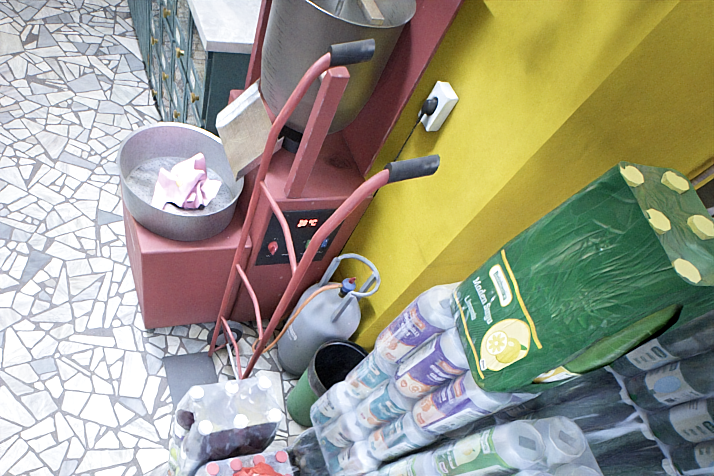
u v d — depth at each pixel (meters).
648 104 0.794
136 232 1.292
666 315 0.308
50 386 1.583
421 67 0.986
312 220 1.278
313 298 1.428
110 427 1.571
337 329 1.424
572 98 0.767
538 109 0.826
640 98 0.775
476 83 0.939
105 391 1.618
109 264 1.831
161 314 1.618
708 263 0.281
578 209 0.320
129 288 1.806
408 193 1.199
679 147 0.941
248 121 1.214
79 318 1.709
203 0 1.270
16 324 1.647
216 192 1.387
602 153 0.898
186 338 1.771
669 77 0.744
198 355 1.743
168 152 1.410
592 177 0.970
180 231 1.264
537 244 0.352
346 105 1.029
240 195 1.388
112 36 2.392
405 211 1.224
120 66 2.311
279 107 1.072
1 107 2.040
